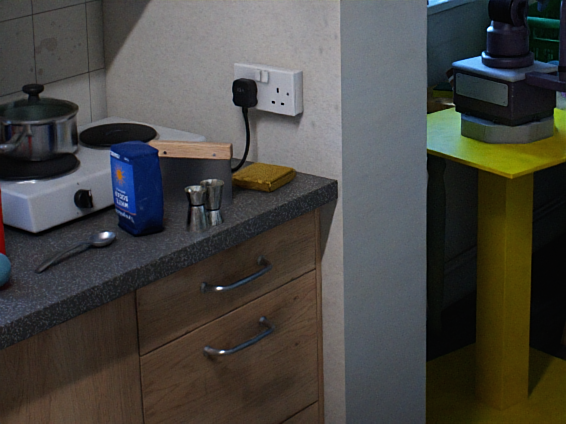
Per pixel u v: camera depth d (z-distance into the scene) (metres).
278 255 2.654
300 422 2.771
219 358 2.536
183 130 2.928
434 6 4.062
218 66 2.844
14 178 2.458
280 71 2.712
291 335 2.715
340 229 2.738
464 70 3.518
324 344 2.811
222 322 2.533
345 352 2.788
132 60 2.978
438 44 4.180
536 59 4.247
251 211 2.542
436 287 4.102
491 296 3.619
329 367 2.815
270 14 2.746
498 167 3.274
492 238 3.588
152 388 2.389
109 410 2.302
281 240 2.657
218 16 2.822
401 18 2.829
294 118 2.756
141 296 2.344
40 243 2.371
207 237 2.412
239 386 2.593
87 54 2.978
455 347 4.073
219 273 2.512
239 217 2.510
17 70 2.816
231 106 2.842
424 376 3.059
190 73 2.890
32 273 2.237
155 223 2.417
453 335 4.156
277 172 2.690
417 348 3.021
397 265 2.916
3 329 2.036
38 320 2.094
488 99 3.471
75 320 2.217
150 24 2.931
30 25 2.834
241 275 2.566
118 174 2.413
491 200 3.573
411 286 2.972
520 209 3.575
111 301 2.284
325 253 2.769
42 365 2.164
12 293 2.154
